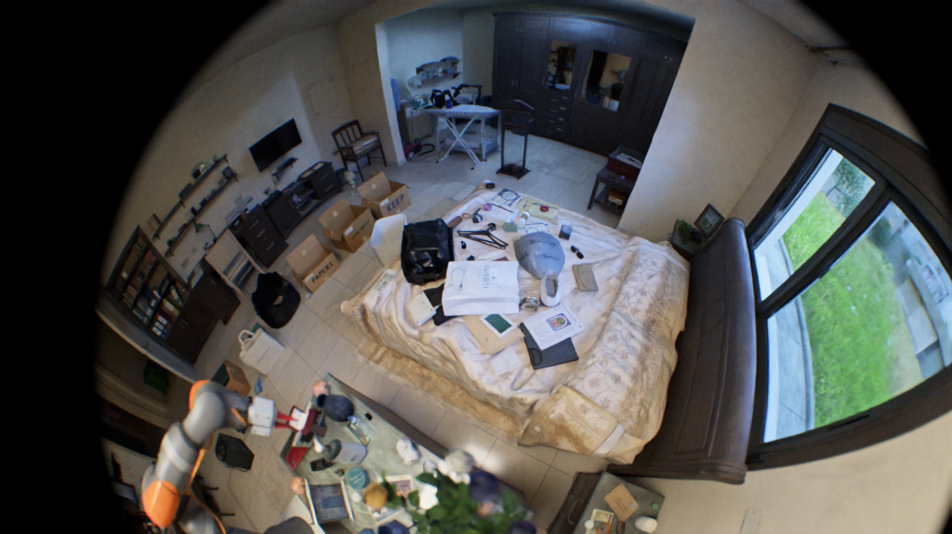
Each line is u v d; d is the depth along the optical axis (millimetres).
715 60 743
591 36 1802
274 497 1221
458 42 2517
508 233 1818
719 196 1739
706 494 860
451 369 1459
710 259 1561
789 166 857
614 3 1115
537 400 1294
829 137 409
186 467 198
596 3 1264
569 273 1702
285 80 885
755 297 1130
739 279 1116
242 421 395
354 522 747
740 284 1095
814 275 694
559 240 1834
